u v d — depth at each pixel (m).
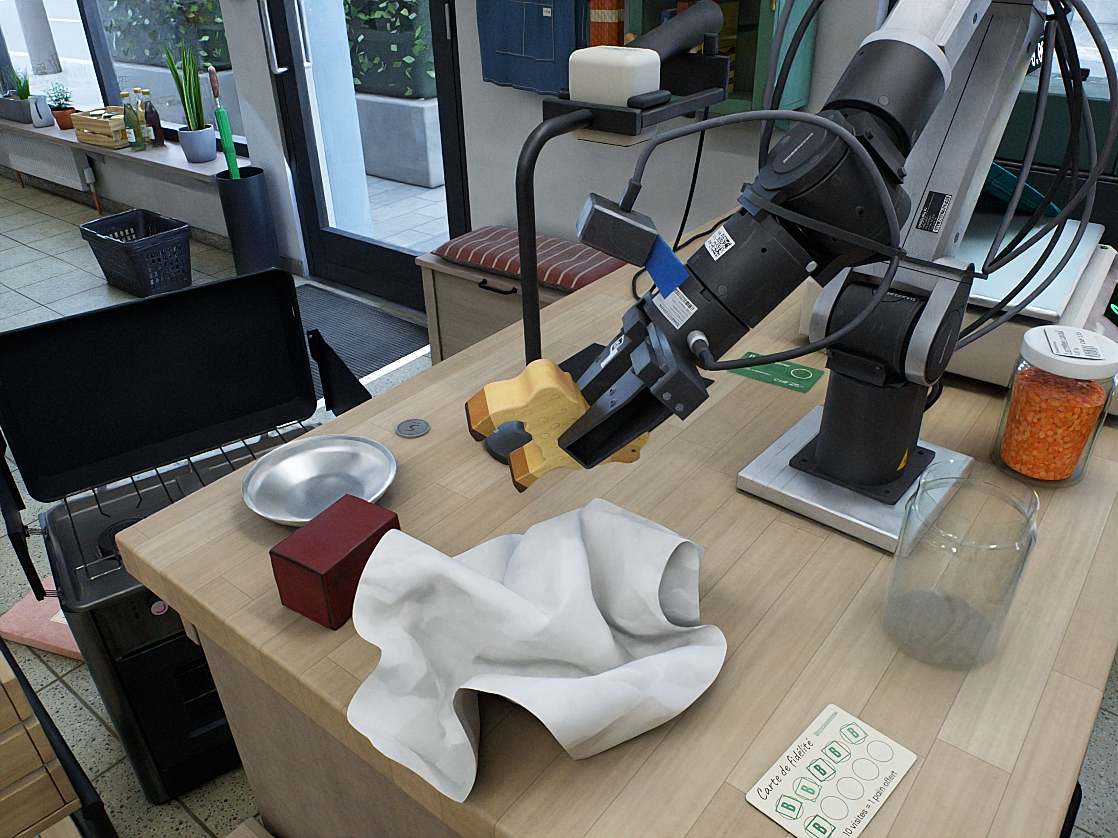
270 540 0.662
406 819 0.570
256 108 3.382
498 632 0.493
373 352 3.006
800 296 1.042
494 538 0.606
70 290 3.621
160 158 3.720
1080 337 0.670
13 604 1.945
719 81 0.756
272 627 0.580
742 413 0.807
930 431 0.772
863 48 0.500
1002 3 0.576
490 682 0.443
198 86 3.526
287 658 0.556
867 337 0.616
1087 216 0.632
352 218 3.768
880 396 0.628
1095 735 1.561
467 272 2.427
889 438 0.646
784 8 0.475
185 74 3.509
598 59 0.676
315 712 0.548
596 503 0.603
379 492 0.675
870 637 0.558
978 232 0.935
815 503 0.657
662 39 0.719
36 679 1.748
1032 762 0.472
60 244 4.155
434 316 2.622
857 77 0.487
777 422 0.792
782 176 0.479
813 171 0.461
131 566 0.675
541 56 2.247
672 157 2.303
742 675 0.534
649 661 0.479
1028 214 0.986
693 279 0.503
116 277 3.563
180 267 3.542
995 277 0.823
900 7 0.513
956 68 0.598
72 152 4.385
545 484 0.717
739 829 0.444
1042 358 0.650
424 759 0.466
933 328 0.585
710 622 0.574
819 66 1.958
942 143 0.600
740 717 0.506
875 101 0.475
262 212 3.449
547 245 2.446
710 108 1.907
